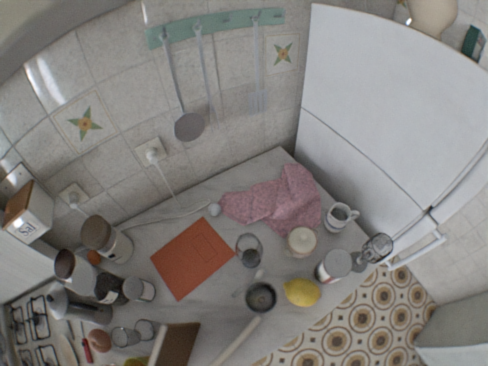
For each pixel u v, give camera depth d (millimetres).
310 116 659
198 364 355
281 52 527
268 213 618
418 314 991
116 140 431
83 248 529
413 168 391
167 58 346
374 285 1205
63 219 441
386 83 358
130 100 389
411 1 277
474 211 640
